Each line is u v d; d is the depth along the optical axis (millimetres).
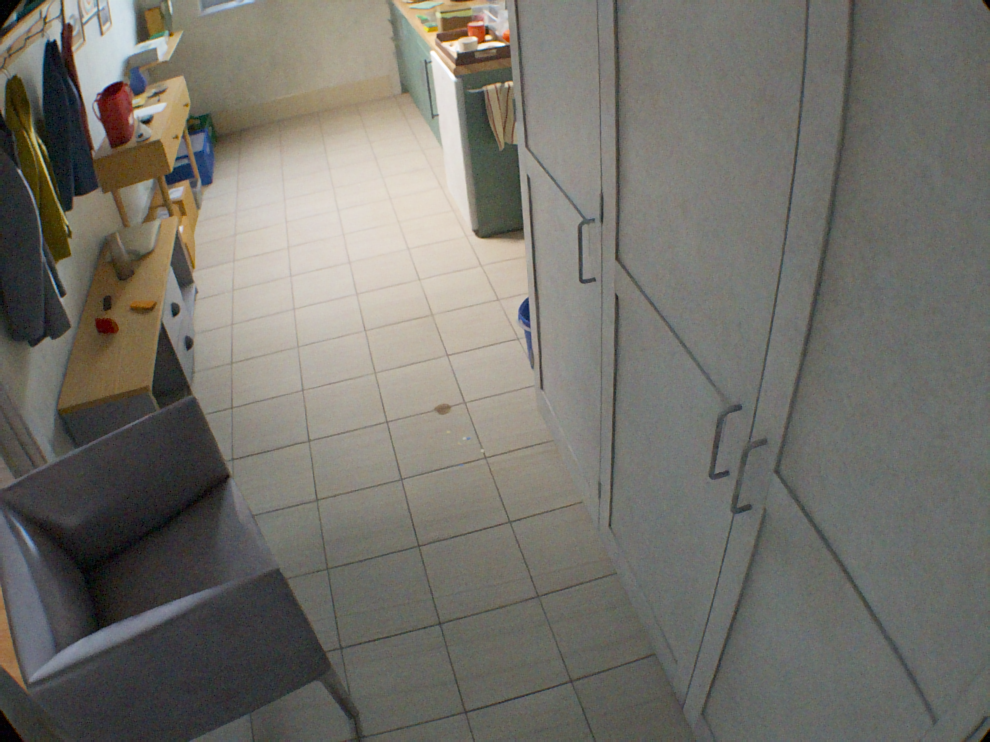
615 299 1691
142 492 1812
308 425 2861
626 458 1913
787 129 871
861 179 768
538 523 2428
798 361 991
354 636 2145
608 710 1908
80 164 2701
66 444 2410
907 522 817
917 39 597
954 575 731
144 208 4164
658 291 1448
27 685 1227
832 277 877
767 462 1146
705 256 1213
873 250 782
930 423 745
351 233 3979
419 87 4648
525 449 2685
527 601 2204
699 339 1316
